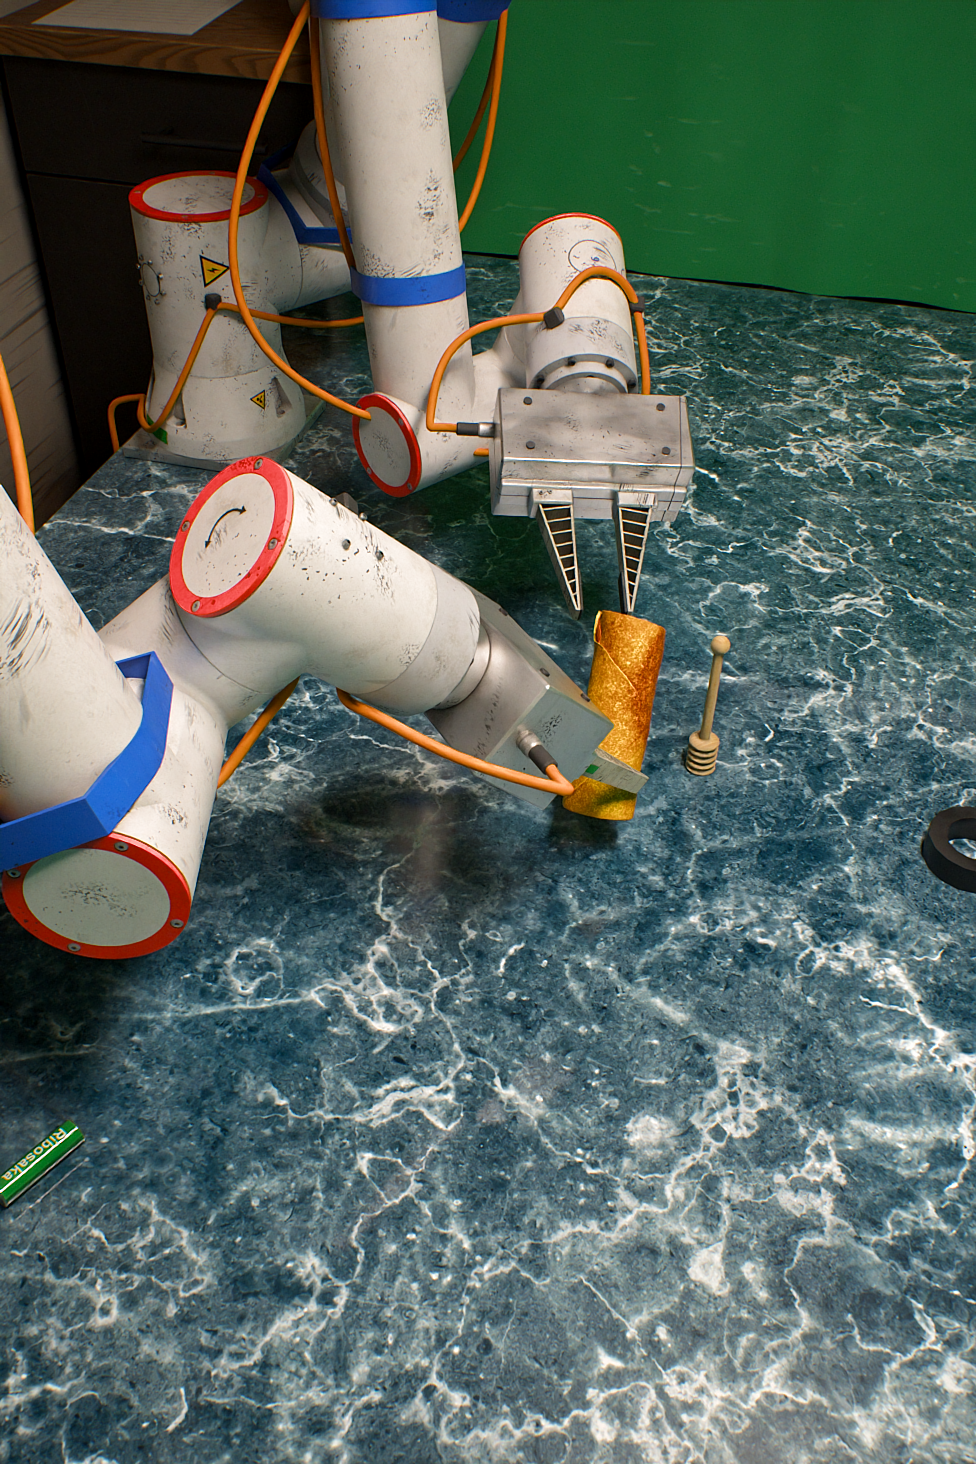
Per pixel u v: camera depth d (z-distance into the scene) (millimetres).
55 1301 629
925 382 1376
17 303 1911
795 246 1523
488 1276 641
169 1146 692
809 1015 761
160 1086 720
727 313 1501
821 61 1400
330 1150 692
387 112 865
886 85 1392
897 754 934
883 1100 719
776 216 1512
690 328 1469
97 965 782
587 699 718
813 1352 615
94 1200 669
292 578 590
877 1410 596
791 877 843
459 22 989
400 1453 580
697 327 1471
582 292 939
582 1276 642
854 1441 586
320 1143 695
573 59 1466
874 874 846
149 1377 603
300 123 1642
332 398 985
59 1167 682
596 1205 670
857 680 997
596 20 1435
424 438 973
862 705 974
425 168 890
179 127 1688
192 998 765
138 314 1876
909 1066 736
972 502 1195
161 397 1203
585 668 1004
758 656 1018
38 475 2046
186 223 1088
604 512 927
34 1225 658
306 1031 748
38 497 2057
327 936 801
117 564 1101
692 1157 691
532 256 976
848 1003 768
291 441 1241
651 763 923
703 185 1507
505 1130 702
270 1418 590
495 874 842
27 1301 629
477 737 690
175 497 1183
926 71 1381
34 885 564
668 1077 728
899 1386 604
